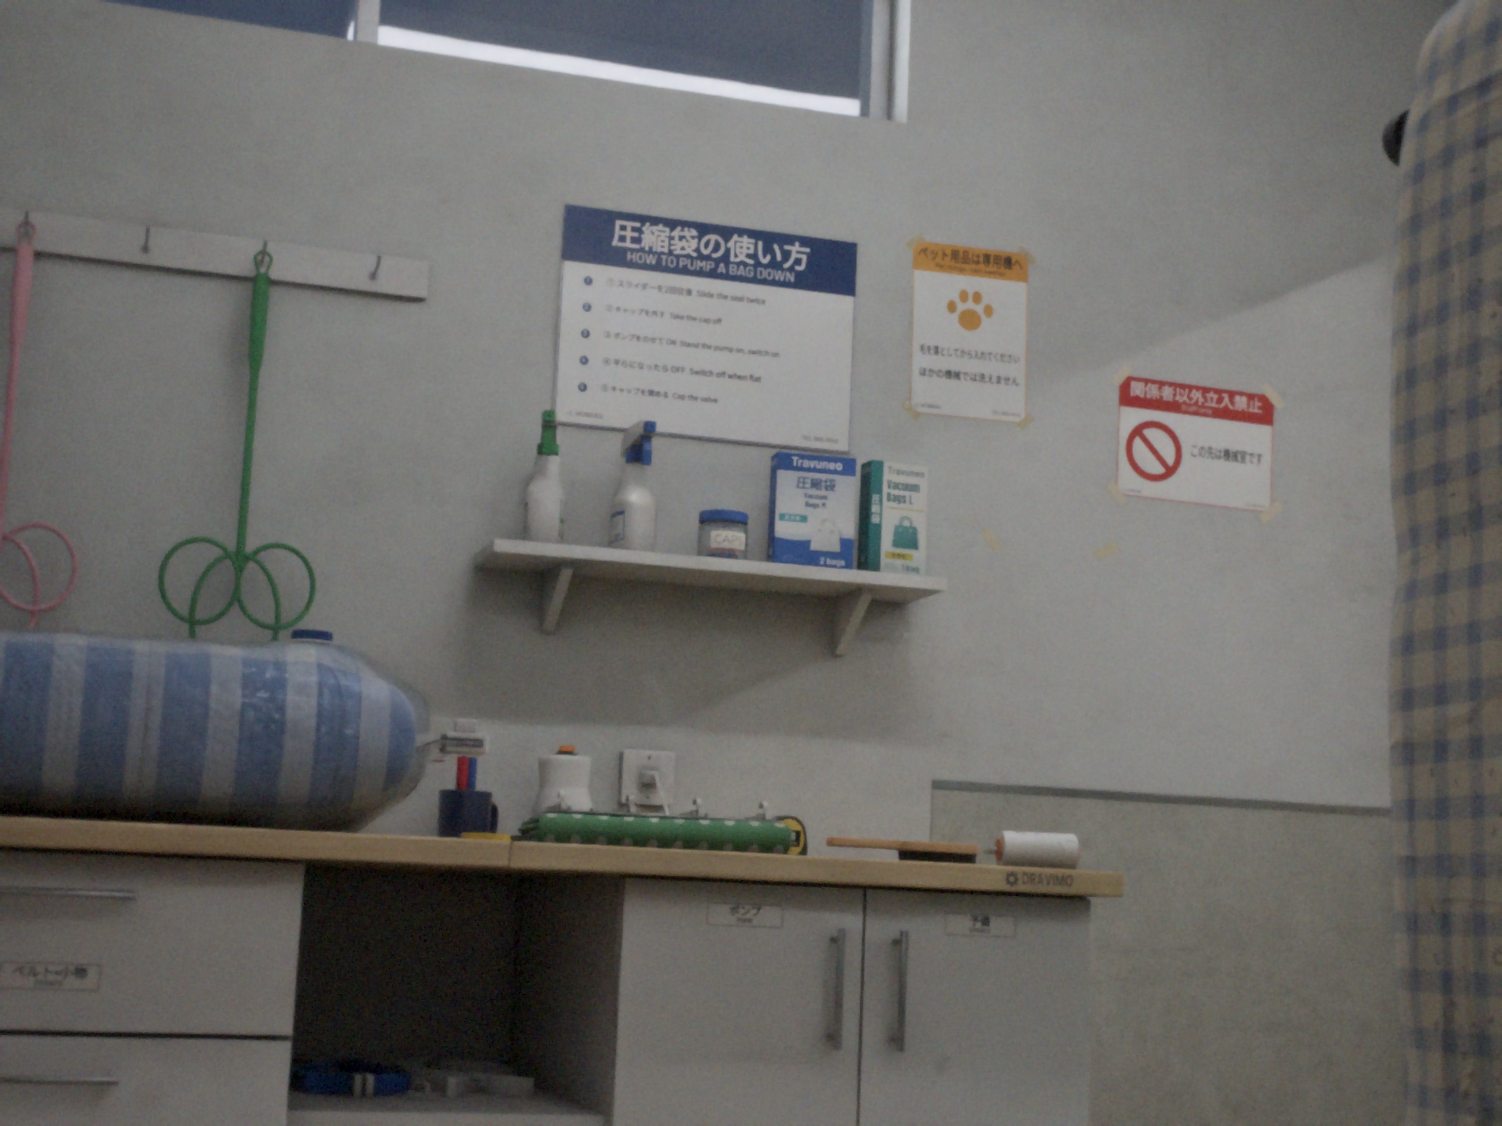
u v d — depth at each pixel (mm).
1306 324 3922
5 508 3242
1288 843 3768
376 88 3490
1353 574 3879
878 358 3675
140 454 3308
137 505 3296
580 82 3590
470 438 3456
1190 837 3717
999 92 3809
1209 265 3882
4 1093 2471
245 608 3274
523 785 3405
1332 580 3866
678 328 3576
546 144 3559
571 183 3562
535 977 3160
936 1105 2781
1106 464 3770
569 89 3583
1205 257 3881
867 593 3466
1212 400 3846
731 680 3525
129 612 3272
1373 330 3960
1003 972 2831
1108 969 3641
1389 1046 3770
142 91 3383
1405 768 1203
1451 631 1175
